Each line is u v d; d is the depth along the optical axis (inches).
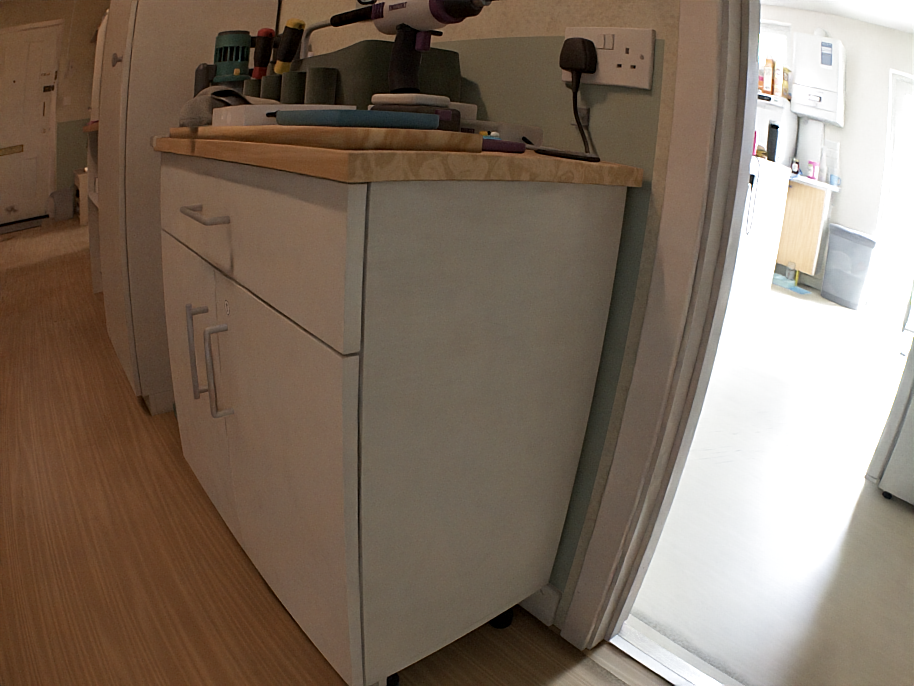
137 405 62.42
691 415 30.00
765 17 149.38
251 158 22.29
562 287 26.47
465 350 23.68
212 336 32.07
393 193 18.80
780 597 40.15
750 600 40.24
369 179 17.33
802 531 48.63
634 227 28.47
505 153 22.27
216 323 30.98
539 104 31.30
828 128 145.47
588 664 35.10
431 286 21.32
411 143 18.49
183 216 33.56
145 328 56.90
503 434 27.40
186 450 45.33
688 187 24.97
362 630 26.15
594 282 28.06
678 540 48.26
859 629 34.73
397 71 27.20
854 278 140.01
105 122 56.61
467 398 24.79
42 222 174.05
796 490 55.66
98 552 39.25
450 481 26.05
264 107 23.60
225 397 32.21
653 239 27.76
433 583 28.24
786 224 157.81
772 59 138.32
